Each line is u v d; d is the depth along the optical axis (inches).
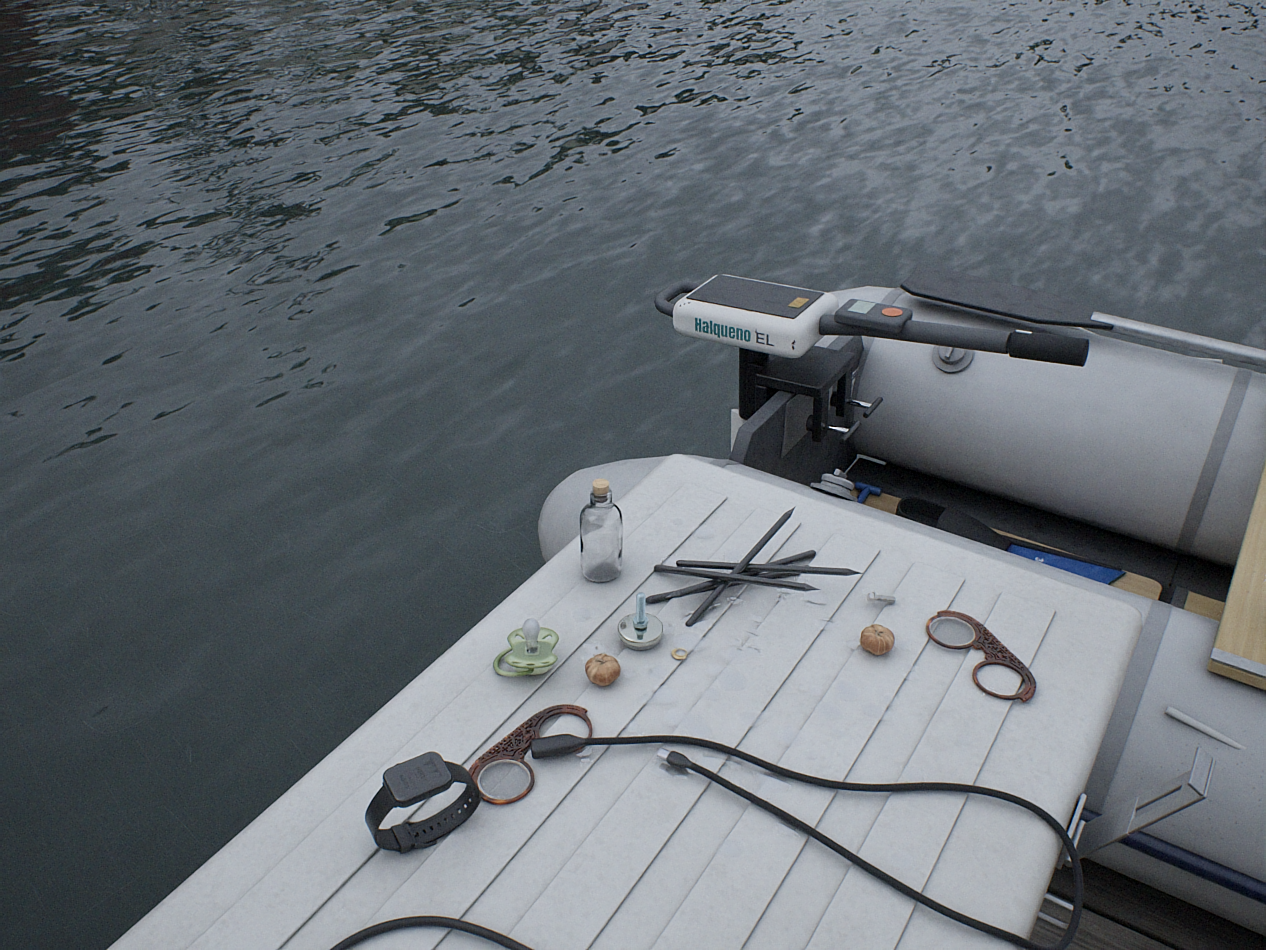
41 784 84.04
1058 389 76.80
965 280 83.79
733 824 32.28
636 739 34.47
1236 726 49.18
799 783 33.43
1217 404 73.05
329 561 107.33
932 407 80.56
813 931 29.39
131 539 109.92
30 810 81.99
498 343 146.83
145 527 111.62
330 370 139.98
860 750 34.58
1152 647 52.08
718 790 33.32
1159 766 49.86
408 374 139.33
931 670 37.78
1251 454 71.24
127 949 28.72
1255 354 73.69
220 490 117.28
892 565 42.62
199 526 111.87
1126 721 50.67
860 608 40.46
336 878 30.45
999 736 35.28
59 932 73.64
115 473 119.77
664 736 34.58
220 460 122.17
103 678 93.60
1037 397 77.18
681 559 42.78
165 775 84.91
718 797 33.10
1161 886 52.72
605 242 177.15
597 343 147.16
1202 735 49.46
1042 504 80.77
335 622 99.90
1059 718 35.97
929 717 35.94
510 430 128.23
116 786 83.96
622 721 35.48
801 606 40.34
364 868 30.87
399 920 29.10
